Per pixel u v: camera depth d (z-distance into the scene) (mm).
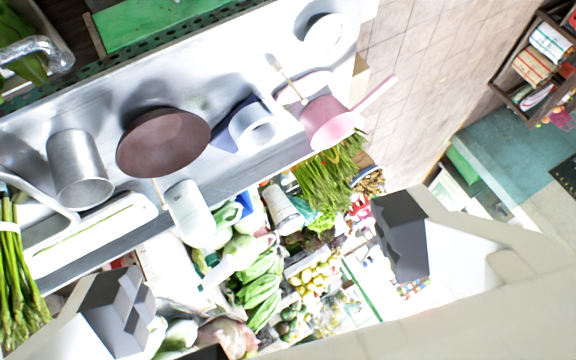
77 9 991
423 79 3060
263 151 970
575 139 4954
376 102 2944
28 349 74
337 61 815
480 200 5432
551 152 4876
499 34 3135
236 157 923
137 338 89
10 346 516
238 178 990
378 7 1993
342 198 1905
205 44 587
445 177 5766
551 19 3043
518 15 3024
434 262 85
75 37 1052
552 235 4307
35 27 965
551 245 63
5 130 515
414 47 2550
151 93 610
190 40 565
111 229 856
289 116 897
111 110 593
